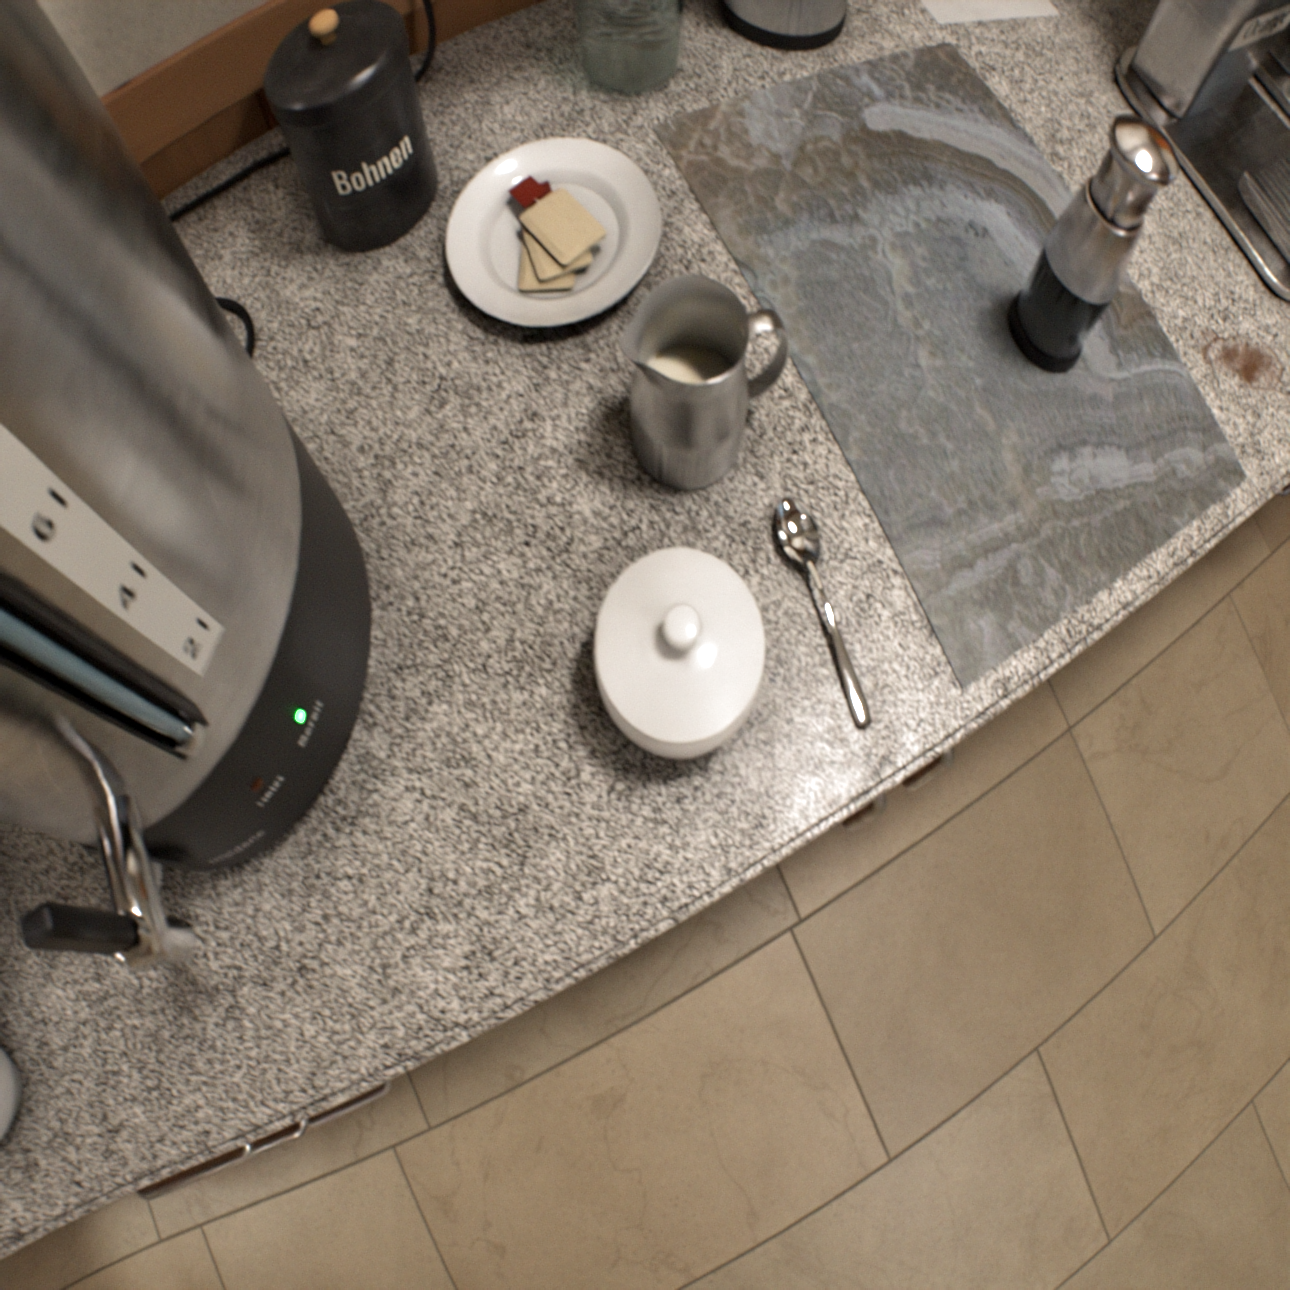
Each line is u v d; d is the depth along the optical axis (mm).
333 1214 1166
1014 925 1311
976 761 1388
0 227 152
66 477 196
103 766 270
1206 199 618
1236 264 597
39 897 441
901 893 1328
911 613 500
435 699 483
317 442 529
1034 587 504
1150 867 1333
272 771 390
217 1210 1151
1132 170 386
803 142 605
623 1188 1198
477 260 554
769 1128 1227
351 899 451
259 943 442
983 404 540
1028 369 550
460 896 453
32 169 160
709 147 601
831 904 1324
